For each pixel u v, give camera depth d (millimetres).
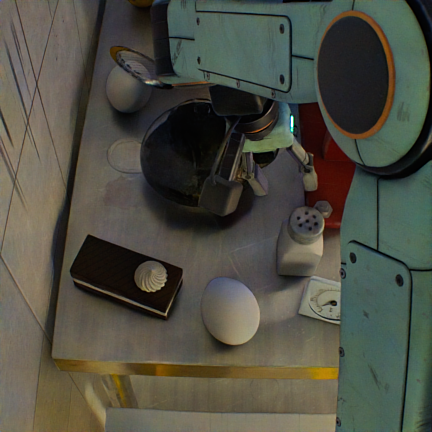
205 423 643
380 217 219
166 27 382
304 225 698
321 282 702
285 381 1313
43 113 686
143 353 717
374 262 225
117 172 837
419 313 208
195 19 344
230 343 696
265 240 797
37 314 689
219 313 683
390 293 219
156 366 721
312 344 731
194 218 808
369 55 189
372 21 188
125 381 917
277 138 531
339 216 802
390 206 213
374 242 225
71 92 831
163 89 840
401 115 187
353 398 251
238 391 1298
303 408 1285
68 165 836
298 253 720
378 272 224
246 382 1308
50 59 702
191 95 909
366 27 189
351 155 217
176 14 368
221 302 686
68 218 850
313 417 651
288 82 267
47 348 738
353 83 198
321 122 877
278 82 275
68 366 733
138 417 643
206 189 486
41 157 688
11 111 566
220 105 489
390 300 220
